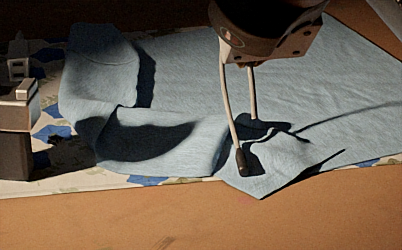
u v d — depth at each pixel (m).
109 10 1.496
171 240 0.962
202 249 0.948
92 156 1.104
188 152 1.083
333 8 1.496
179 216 0.999
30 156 1.056
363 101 1.214
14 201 1.025
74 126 1.143
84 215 1.002
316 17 0.782
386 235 0.964
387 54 1.339
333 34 1.399
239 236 0.967
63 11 1.495
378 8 1.266
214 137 1.090
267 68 1.300
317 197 1.028
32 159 1.064
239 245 0.953
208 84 1.259
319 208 1.009
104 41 1.377
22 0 1.540
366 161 1.090
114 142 1.128
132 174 1.067
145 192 1.040
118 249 0.949
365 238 0.961
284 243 0.955
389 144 1.118
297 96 1.227
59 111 1.184
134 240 0.962
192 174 1.061
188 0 1.529
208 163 1.068
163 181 1.056
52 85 1.265
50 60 1.334
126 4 1.517
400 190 1.037
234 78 1.274
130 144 1.124
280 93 1.235
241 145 1.092
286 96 1.227
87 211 1.008
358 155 1.097
